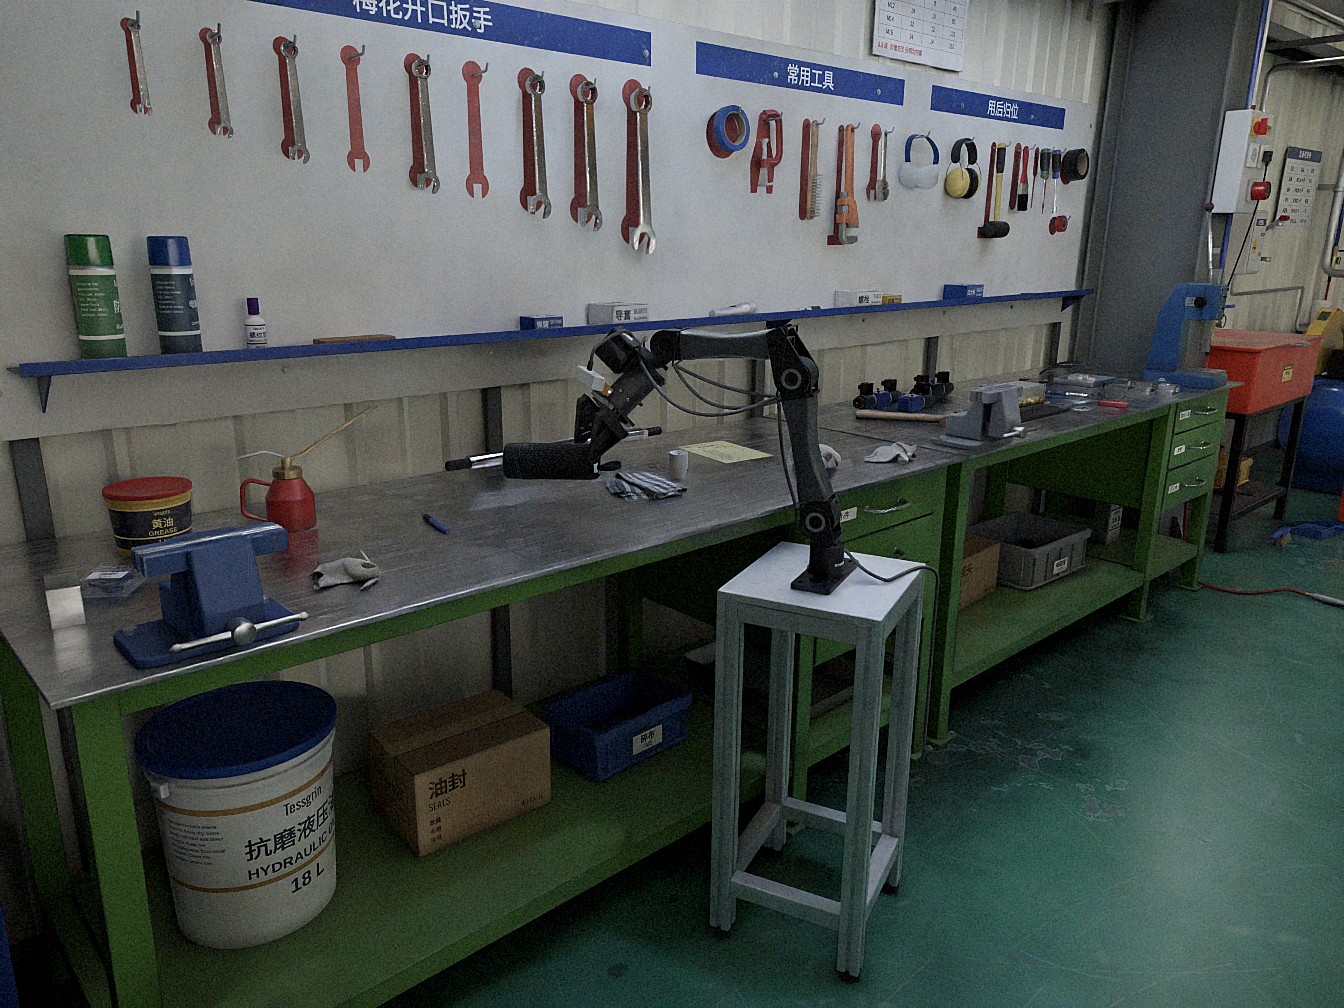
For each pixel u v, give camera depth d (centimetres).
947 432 259.1
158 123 169.0
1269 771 257.6
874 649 164.6
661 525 182.7
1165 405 321.4
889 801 202.5
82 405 169.7
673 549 183.3
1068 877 214.0
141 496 158.5
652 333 254.7
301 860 166.2
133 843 126.0
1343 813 239.8
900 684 195.8
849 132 285.7
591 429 190.4
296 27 180.9
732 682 178.8
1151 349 365.1
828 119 284.2
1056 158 368.7
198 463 189.3
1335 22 555.3
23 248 159.7
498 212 216.8
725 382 282.1
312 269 191.6
